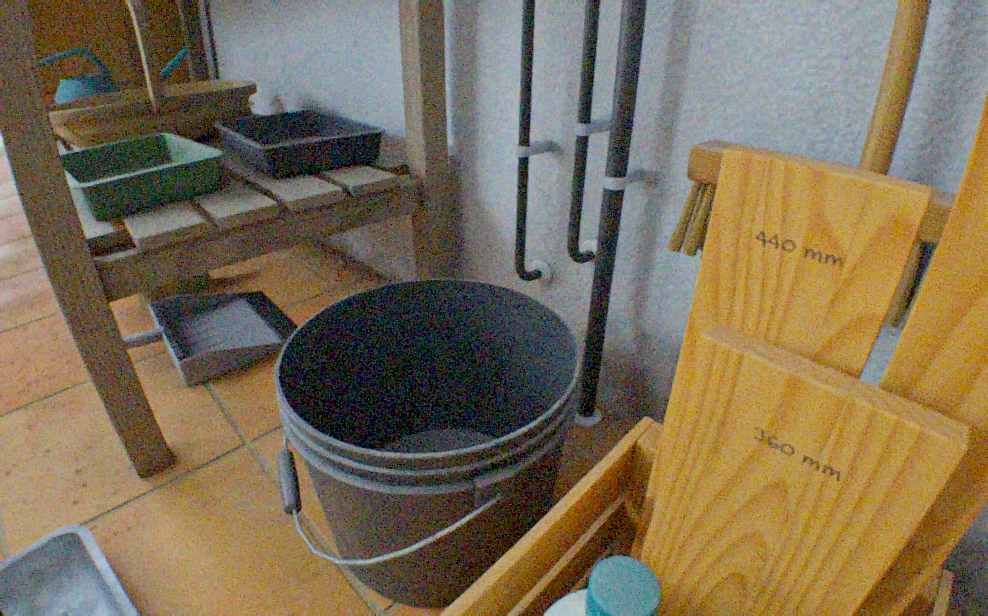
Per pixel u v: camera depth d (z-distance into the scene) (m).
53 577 0.465
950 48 0.346
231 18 1.288
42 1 1.140
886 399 0.201
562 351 0.527
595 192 0.650
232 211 0.592
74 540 0.489
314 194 0.651
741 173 0.248
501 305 0.596
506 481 0.380
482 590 0.284
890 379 0.225
